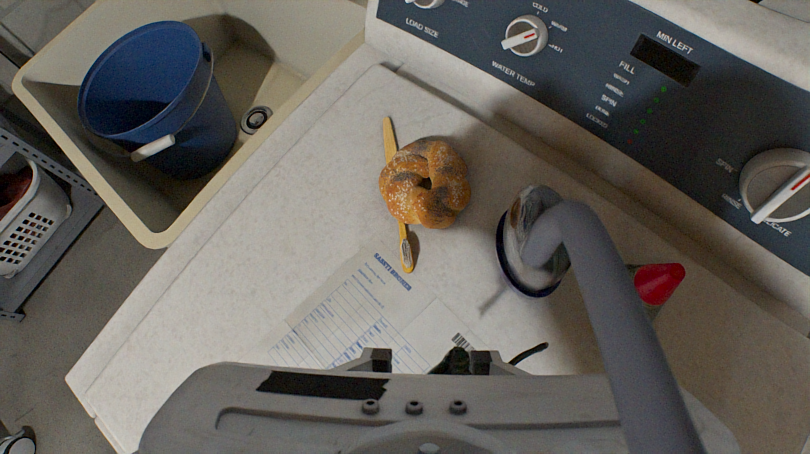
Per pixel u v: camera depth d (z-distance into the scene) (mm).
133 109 866
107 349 426
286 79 991
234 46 1054
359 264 408
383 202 428
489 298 385
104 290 1456
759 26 289
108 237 1533
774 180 300
